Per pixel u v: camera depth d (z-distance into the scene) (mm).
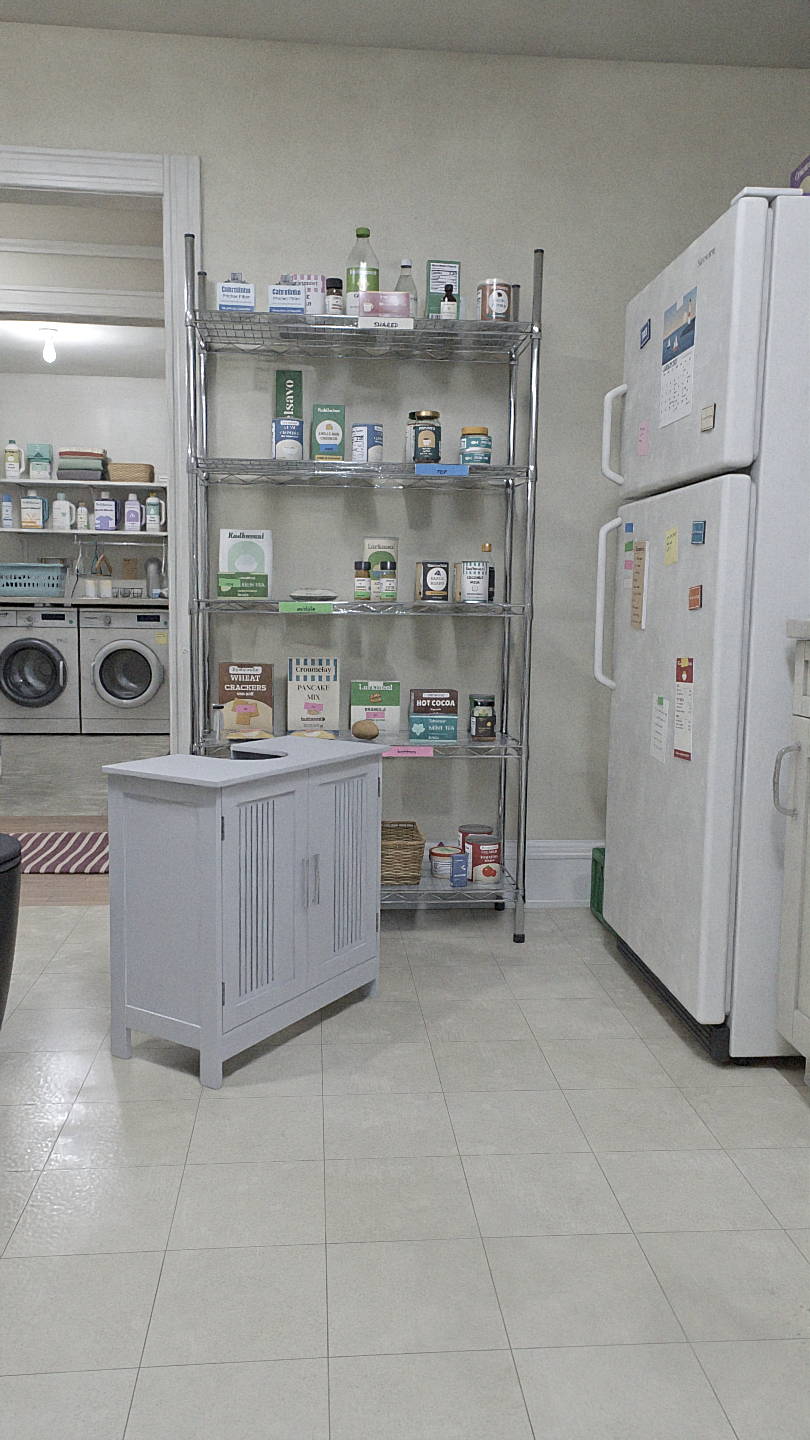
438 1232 1590
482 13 2786
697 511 2142
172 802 2035
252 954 2103
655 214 3073
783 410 2000
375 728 2876
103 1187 1700
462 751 3205
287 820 2167
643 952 2474
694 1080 2105
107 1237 1570
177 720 3107
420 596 3025
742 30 2861
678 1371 1320
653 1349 1356
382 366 3057
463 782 3216
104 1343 1353
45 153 2902
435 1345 1355
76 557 7549
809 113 3078
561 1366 1323
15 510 7479
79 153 2908
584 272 3075
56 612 6943
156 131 2937
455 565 3037
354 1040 2265
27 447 7245
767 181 3089
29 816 4488
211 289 2994
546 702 3209
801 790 1982
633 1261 1531
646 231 3076
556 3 2738
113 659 7412
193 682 2765
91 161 2919
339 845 2340
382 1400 1264
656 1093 2046
